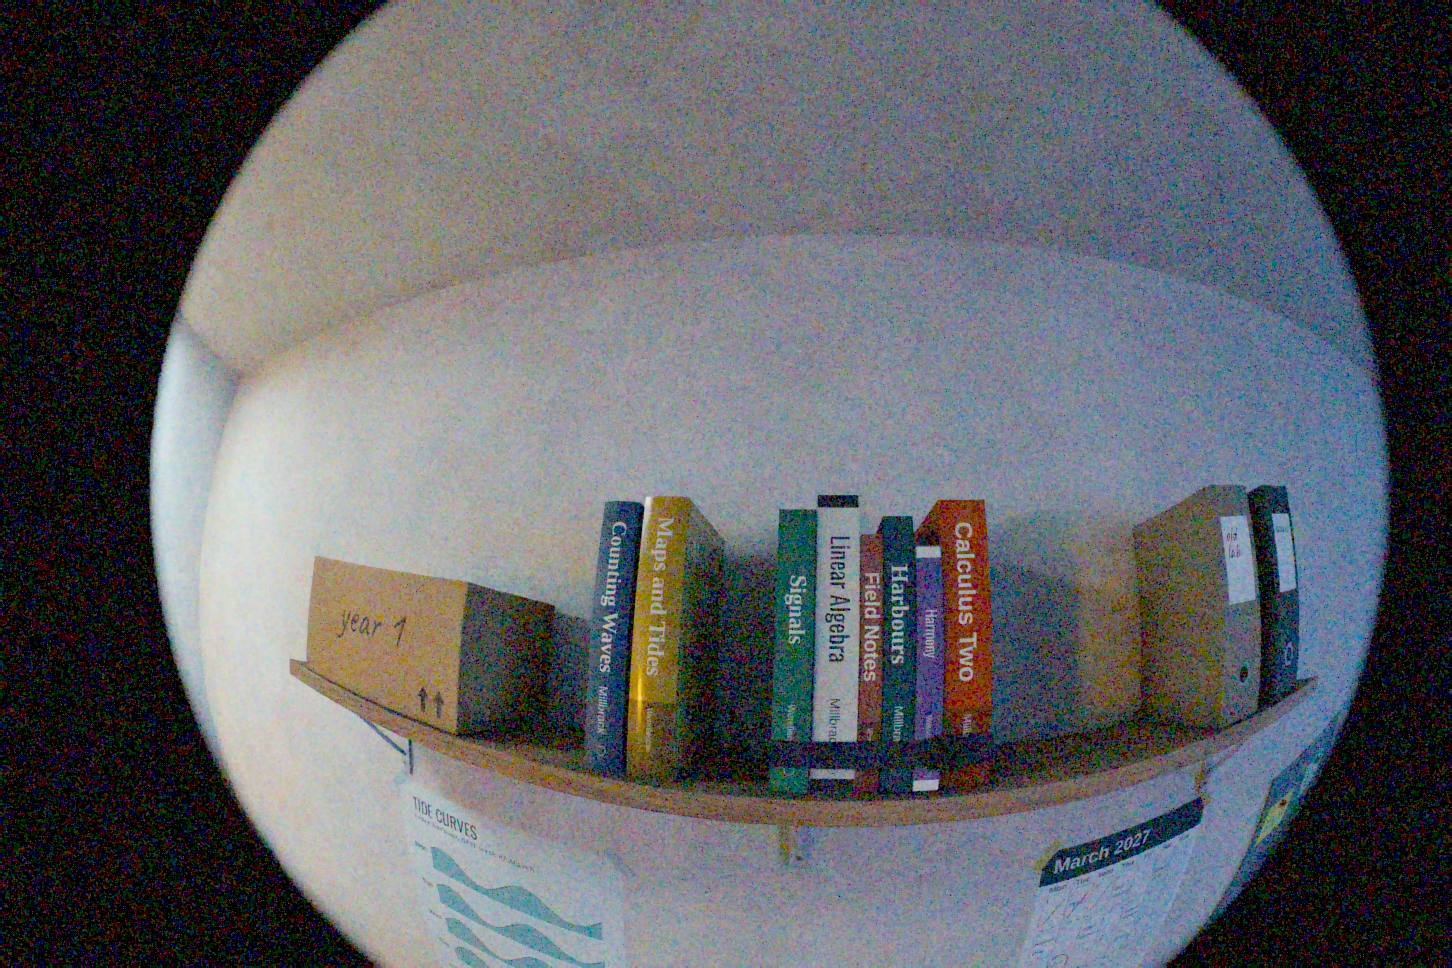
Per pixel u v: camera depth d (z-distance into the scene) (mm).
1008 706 490
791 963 399
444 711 361
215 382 802
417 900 426
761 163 609
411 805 494
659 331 705
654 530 411
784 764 339
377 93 342
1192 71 236
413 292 817
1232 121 271
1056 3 265
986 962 362
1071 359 625
